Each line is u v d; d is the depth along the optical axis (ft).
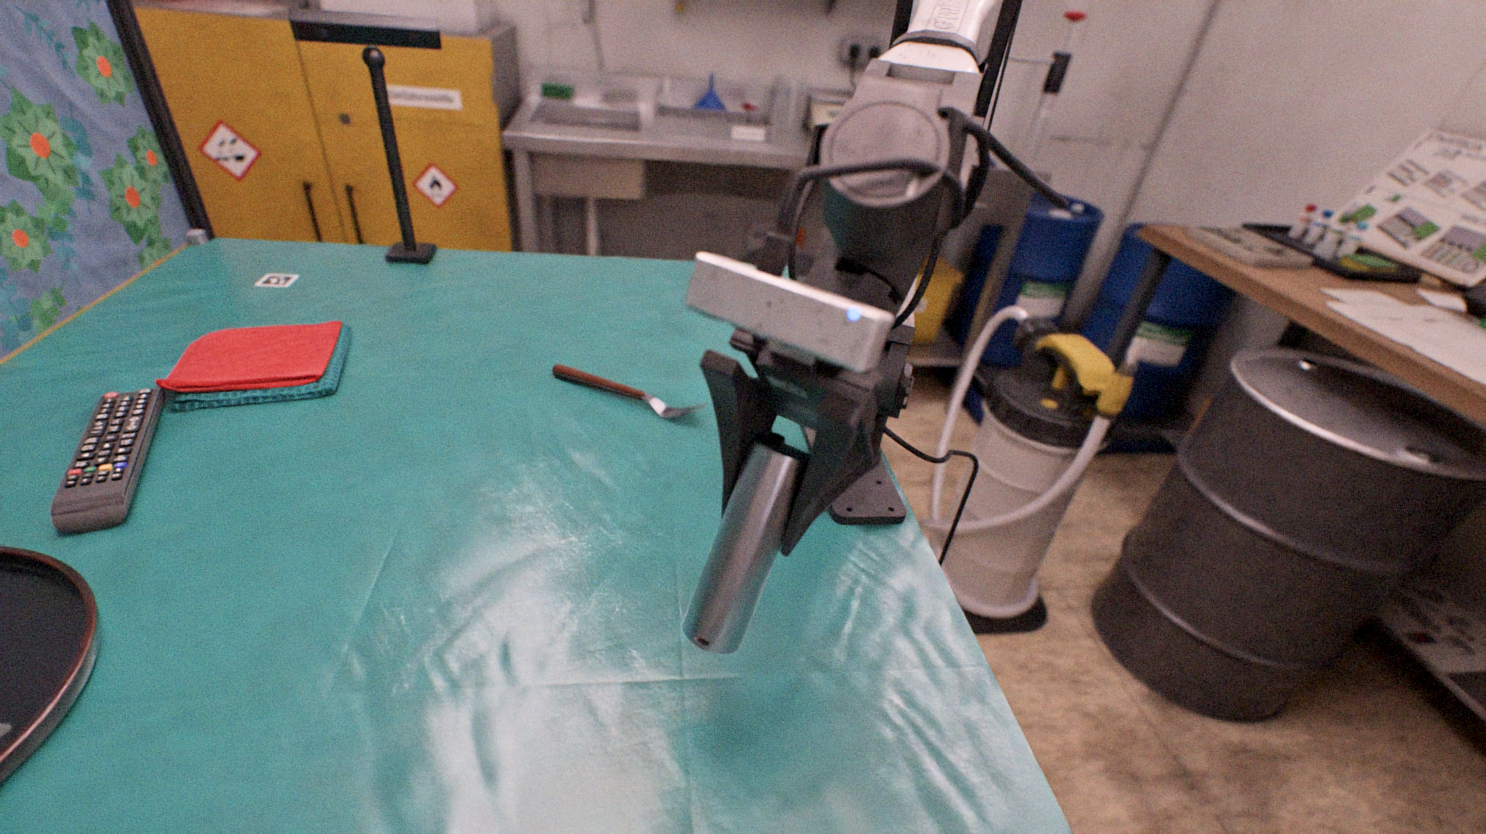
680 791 1.320
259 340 2.478
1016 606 5.612
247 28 5.489
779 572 1.831
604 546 1.848
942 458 2.161
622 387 2.445
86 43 2.626
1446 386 3.814
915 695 1.551
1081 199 9.131
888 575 1.860
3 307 2.289
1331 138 6.631
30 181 2.388
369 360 2.530
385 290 3.036
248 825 1.198
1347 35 6.480
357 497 1.915
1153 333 7.362
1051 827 1.331
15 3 2.325
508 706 1.433
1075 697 5.166
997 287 7.468
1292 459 4.109
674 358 2.769
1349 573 4.205
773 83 7.520
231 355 2.376
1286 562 4.325
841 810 1.319
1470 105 5.543
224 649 1.480
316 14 2.716
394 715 1.392
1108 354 6.655
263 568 1.674
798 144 6.618
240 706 1.377
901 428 8.105
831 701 1.517
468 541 1.815
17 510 1.754
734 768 1.368
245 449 2.041
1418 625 5.147
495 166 6.348
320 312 2.806
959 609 1.782
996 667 5.328
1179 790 4.621
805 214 8.744
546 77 7.408
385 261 3.303
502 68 6.331
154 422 2.032
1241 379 4.411
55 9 2.485
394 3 5.735
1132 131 8.677
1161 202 8.727
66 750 1.274
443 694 1.441
